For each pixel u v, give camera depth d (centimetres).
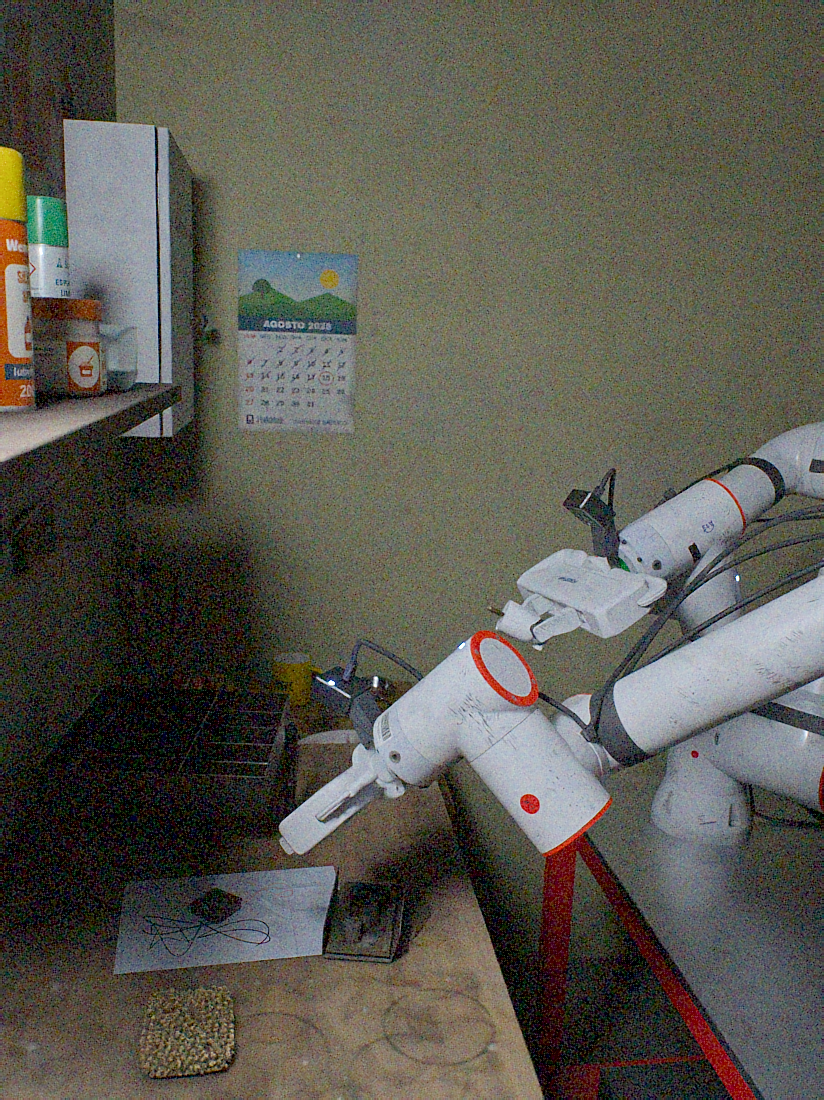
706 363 211.1
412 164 194.8
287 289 196.7
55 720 141.7
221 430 201.5
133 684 210.8
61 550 144.3
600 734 89.7
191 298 181.2
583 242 202.3
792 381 214.4
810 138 203.4
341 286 197.8
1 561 113.9
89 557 165.0
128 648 207.2
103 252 146.8
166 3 183.2
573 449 211.6
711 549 110.3
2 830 115.5
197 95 187.3
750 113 200.8
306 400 201.9
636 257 204.3
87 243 146.2
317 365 200.6
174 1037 84.6
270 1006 91.0
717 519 109.5
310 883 111.7
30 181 124.9
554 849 82.4
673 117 199.1
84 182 144.4
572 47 193.8
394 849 120.1
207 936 101.1
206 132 188.9
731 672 83.5
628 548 108.5
